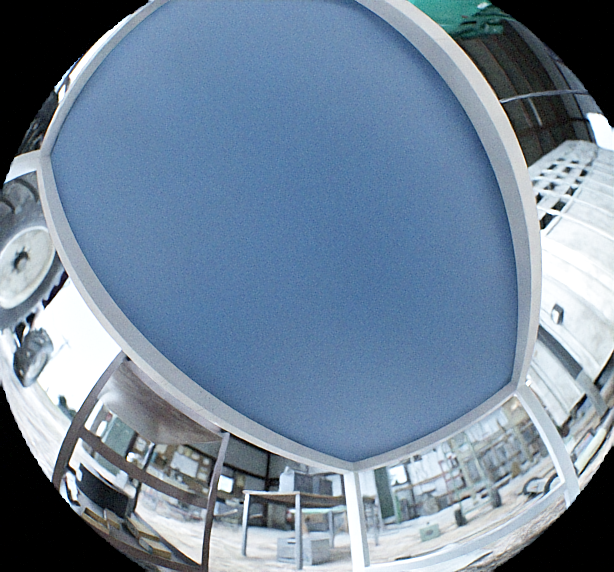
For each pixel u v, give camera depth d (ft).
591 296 1.436
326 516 12.067
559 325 3.028
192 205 0.794
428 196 0.815
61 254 0.632
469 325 1.163
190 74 0.474
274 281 0.977
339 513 11.965
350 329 1.116
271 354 1.181
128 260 0.878
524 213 0.676
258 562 1.344
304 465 18.913
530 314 0.981
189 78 0.486
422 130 0.675
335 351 1.184
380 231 0.888
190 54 0.396
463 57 0.331
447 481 9.389
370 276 0.983
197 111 0.591
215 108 0.600
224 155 0.710
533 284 0.867
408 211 0.848
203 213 0.816
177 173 0.717
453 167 0.745
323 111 0.650
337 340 1.147
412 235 0.897
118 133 0.530
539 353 4.401
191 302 1.013
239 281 0.970
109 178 0.644
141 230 0.814
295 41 0.453
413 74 0.533
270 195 0.805
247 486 16.867
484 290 1.048
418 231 0.889
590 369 1.503
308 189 0.801
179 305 1.019
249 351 1.169
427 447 1.860
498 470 7.781
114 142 0.549
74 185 0.572
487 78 9.316
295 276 0.970
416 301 1.056
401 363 1.265
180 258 0.901
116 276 0.914
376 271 0.972
